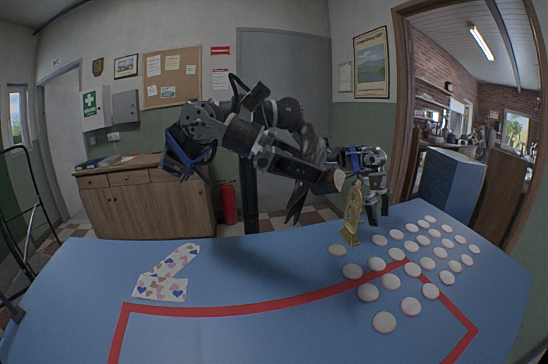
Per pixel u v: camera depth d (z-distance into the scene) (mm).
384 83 1142
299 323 286
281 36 1567
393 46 949
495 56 1123
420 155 1885
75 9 719
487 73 1901
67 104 1557
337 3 1361
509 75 1240
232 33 1460
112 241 471
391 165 1215
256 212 713
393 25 864
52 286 203
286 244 531
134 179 1290
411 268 363
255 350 231
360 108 1491
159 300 310
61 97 1390
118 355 148
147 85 1416
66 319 150
